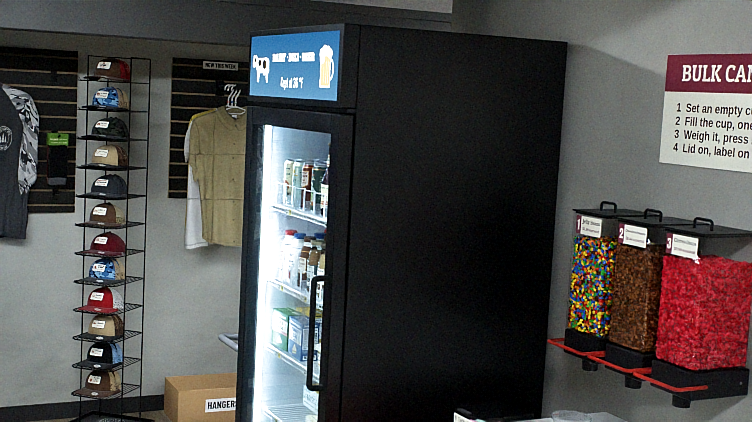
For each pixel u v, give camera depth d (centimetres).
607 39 321.5
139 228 583.0
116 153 529.7
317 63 312.7
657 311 280.3
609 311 296.9
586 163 330.6
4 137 536.1
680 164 293.0
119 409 589.4
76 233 568.2
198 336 605.4
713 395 266.3
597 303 296.7
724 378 267.3
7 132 536.6
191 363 605.5
